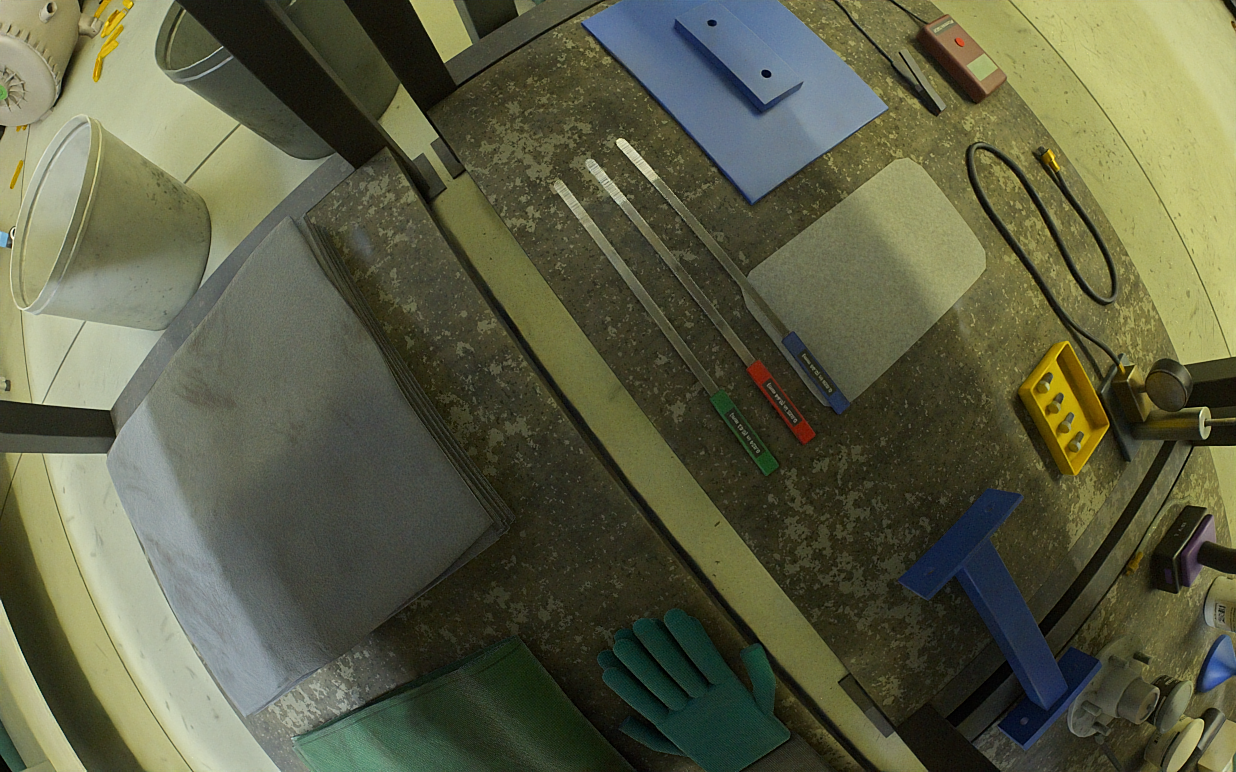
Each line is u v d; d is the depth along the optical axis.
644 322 0.477
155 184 0.498
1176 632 0.407
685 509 0.587
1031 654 0.375
